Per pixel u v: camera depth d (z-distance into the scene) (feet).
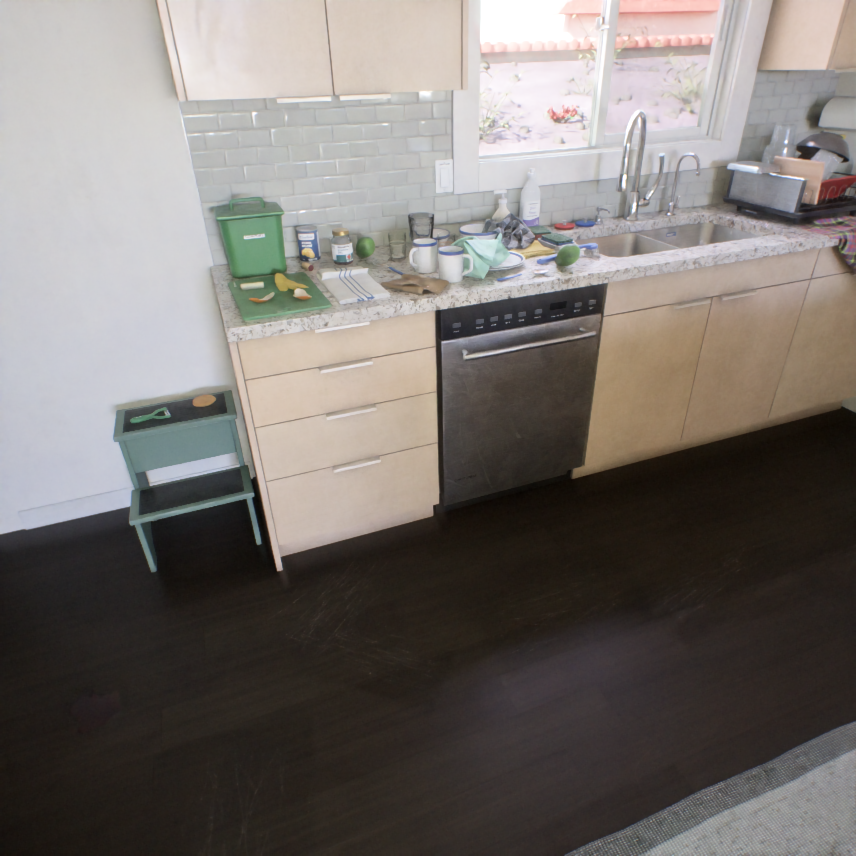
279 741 5.186
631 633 6.053
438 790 4.806
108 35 5.734
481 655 5.871
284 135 6.613
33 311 6.584
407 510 7.181
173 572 6.951
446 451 6.964
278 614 6.375
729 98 8.366
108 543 7.409
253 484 8.370
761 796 4.709
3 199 6.035
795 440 8.973
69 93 5.831
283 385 5.854
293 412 6.030
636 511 7.665
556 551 7.079
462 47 5.865
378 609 6.396
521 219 7.876
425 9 5.600
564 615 6.266
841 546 7.047
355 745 5.136
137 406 7.468
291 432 6.128
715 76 8.348
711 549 7.049
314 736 5.214
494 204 7.855
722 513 7.594
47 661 5.961
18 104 5.740
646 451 8.562
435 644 5.994
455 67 5.923
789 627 6.079
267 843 4.521
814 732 5.151
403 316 5.963
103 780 4.956
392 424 6.522
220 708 5.467
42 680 5.779
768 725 5.209
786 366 8.409
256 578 6.831
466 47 5.875
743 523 7.425
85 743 5.230
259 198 6.436
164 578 6.873
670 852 4.395
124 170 6.272
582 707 5.381
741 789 4.754
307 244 6.916
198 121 6.274
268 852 4.470
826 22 7.339
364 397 6.239
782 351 8.231
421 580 6.736
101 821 4.692
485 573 6.803
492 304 6.257
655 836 4.483
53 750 5.187
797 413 9.392
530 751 5.054
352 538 7.362
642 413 7.833
